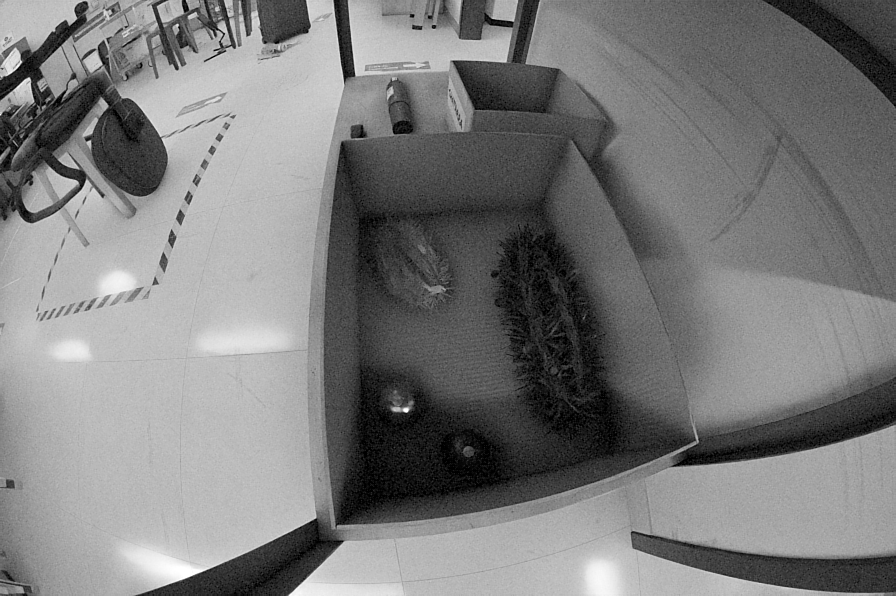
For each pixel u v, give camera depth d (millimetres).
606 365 403
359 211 507
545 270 418
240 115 1107
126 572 323
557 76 596
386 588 460
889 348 97
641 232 517
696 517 360
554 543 521
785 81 164
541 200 545
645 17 336
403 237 464
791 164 200
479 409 400
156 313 667
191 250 767
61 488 353
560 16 577
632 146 491
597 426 397
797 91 154
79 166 657
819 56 102
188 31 1563
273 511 506
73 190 503
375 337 434
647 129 439
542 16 657
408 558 496
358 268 481
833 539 106
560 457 376
